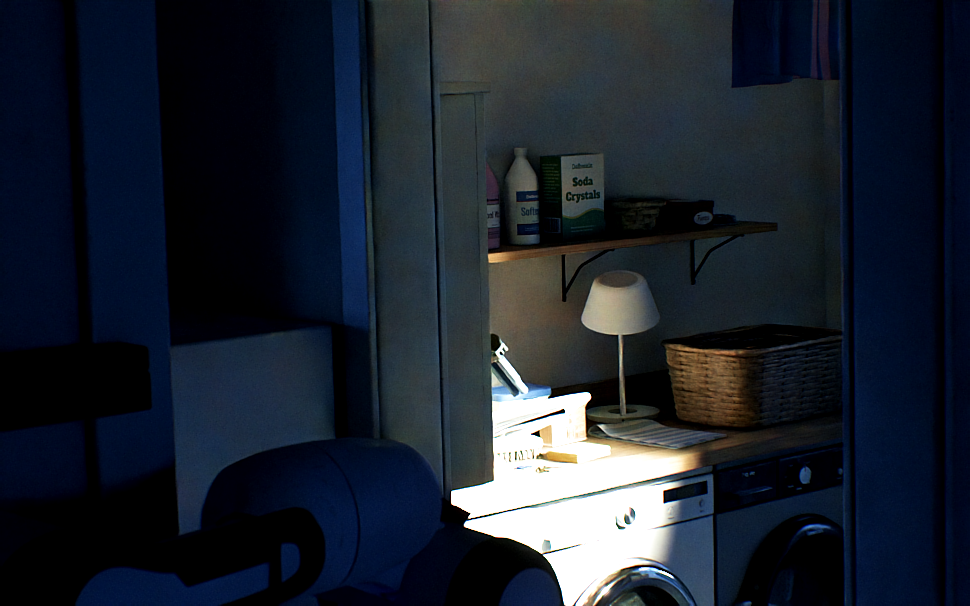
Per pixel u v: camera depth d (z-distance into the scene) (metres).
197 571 1.327
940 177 2.125
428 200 3.102
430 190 3.103
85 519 1.492
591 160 5.215
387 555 1.529
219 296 3.364
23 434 1.455
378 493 1.514
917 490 2.180
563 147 5.349
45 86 1.447
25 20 1.434
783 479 5.125
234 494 1.445
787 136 5.915
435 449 3.144
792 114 5.923
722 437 5.007
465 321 3.285
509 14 5.198
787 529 5.117
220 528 1.370
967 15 2.107
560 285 5.375
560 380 5.398
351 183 3.049
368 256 3.041
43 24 1.443
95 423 1.477
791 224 5.952
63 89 1.457
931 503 2.168
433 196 3.110
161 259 1.502
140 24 1.478
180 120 3.400
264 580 1.382
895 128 2.156
